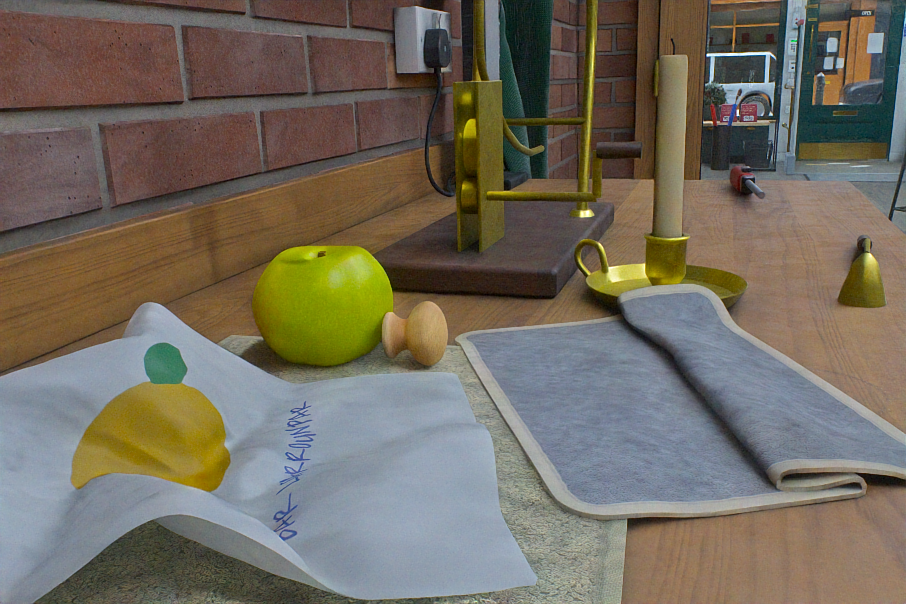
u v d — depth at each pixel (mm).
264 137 817
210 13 725
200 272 695
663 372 462
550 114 2136
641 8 2322
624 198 1129
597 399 418
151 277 635
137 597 272
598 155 654
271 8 813
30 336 526
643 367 465
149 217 641
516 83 1449
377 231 942
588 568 280
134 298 618
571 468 346
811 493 328
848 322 552
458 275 649
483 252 695
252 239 769
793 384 440
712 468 351
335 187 928
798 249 778
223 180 751
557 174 2254
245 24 778
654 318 545
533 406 413
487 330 553
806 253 760
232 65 755
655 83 2341
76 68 575
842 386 442
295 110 871
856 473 347
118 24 611
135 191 639
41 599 272
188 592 274
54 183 562
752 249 785
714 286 639
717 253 772
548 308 608
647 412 404
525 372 460
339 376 470
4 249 530
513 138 805
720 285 640
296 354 473
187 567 288
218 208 714
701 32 2280
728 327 540
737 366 449
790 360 476
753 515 317
